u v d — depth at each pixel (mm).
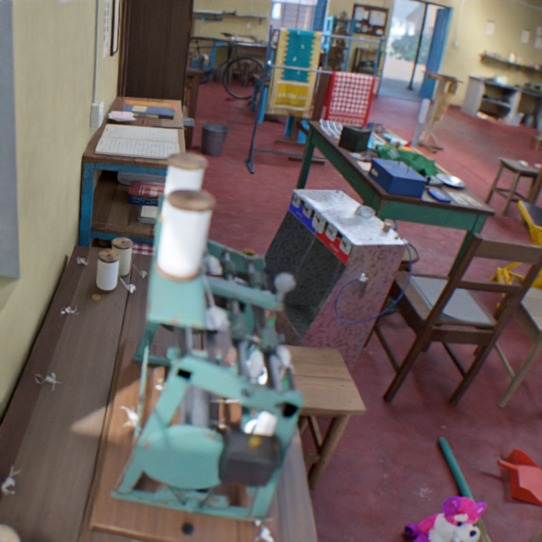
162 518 679
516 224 3153
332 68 8218
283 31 3689
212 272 731
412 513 1230
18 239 928
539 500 1069
